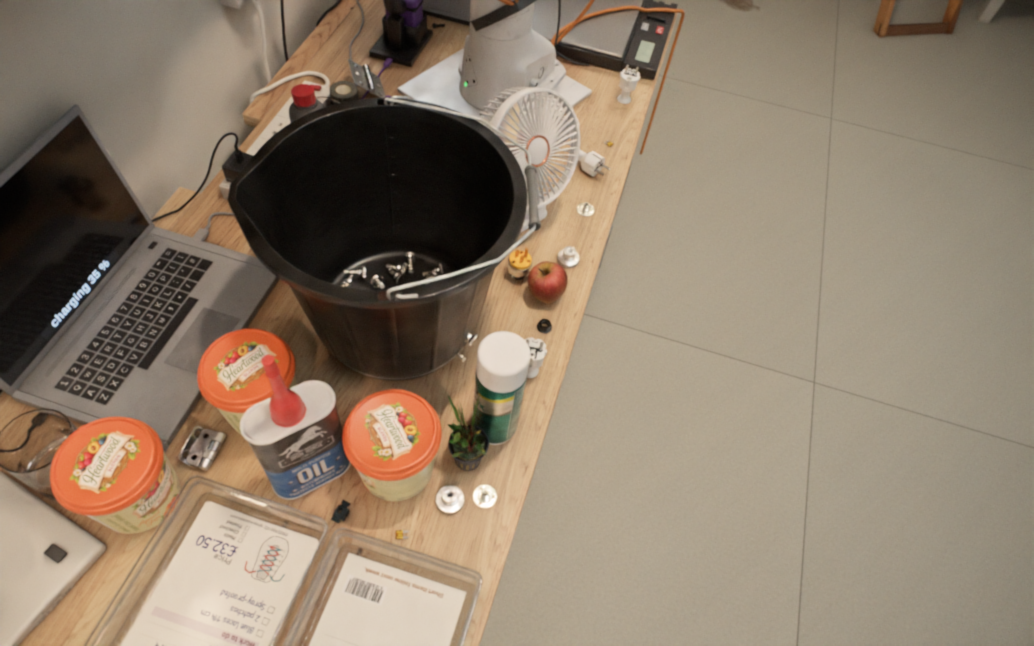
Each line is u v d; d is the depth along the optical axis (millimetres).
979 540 1671
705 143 2436
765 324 1999
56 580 774
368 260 1066
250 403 813
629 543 1608
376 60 1378
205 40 1154
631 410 1808
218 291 1017
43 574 776
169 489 816
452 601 803
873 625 1540
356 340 845
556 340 1026
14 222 849
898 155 2472
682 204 2255
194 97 1170
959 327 2042
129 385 920
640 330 1956
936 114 2626
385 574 815
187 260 1044
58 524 808
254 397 812
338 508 849
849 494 1715
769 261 2139
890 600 1574
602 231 1157
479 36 1201
